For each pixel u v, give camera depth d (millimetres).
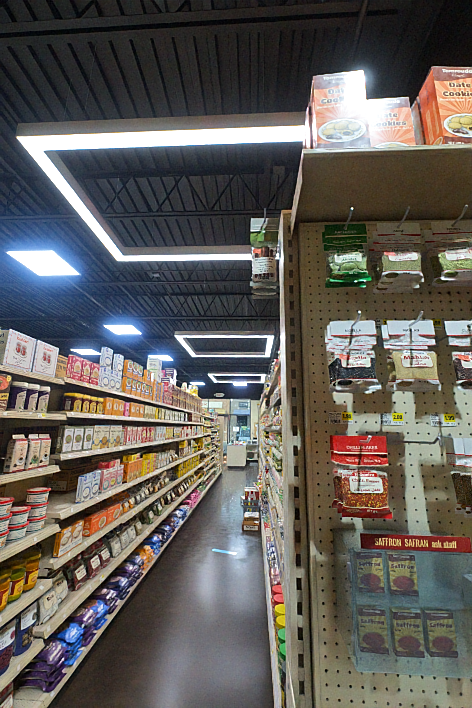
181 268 5409
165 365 13896
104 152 3088
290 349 869
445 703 649
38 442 1709
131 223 4167
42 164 2144
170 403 4600
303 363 839
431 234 775
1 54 2314
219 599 2828
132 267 5332
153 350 11188
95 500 2188
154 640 2273
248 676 1960
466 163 725
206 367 13787
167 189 3607
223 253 3218
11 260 5181
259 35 2172
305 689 687
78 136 1930
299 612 747
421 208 875
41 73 2401
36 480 2247
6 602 1425
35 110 2724
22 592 1576
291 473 793
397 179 775
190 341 10051
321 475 766
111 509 2478
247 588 3030
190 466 5597
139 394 3335
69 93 2542
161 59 2327
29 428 2000
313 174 765
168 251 3260
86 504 2071
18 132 1942
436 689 655
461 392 793
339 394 809
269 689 1866
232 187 3559
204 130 1876
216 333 6111
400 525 731
